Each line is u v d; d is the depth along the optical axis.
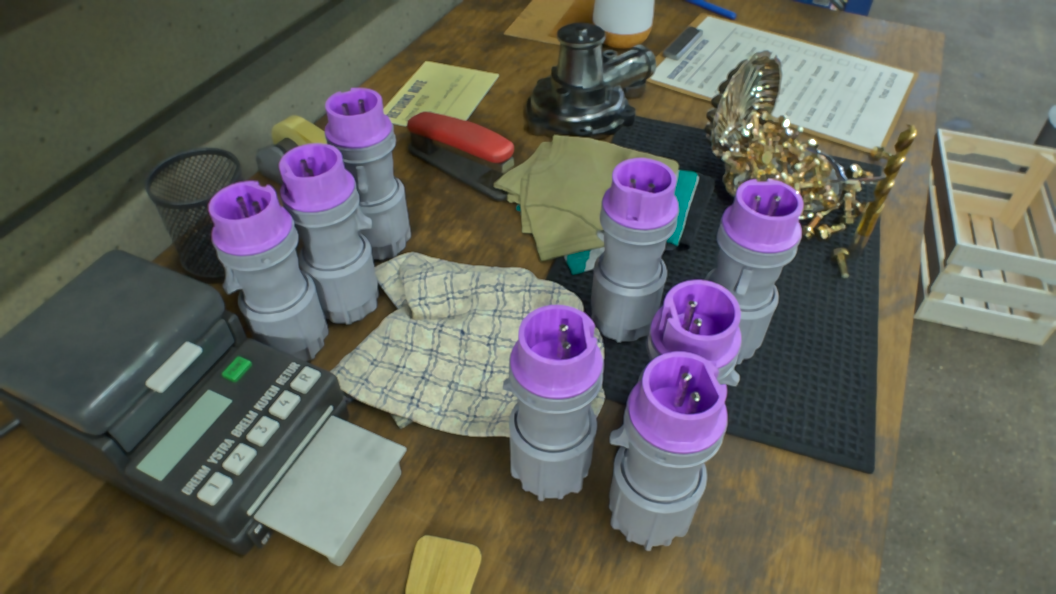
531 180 0.748
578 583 0.478
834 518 0.510
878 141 0.830
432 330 0.579
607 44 0.973
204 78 0.693
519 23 1.024
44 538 0.493
